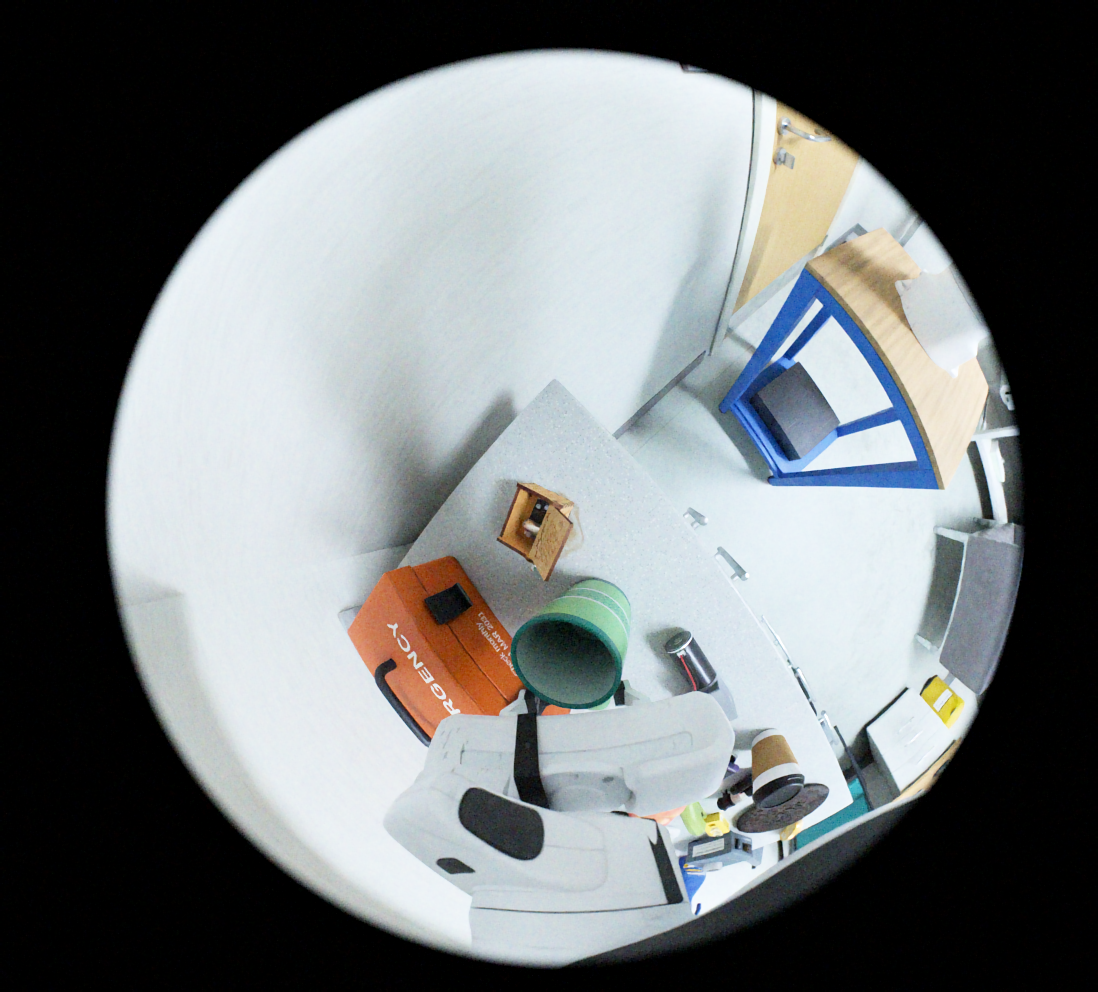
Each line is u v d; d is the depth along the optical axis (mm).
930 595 544
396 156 53
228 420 113
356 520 394
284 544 278
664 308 483
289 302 99
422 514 557
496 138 74
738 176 163
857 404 737
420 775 105
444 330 249
